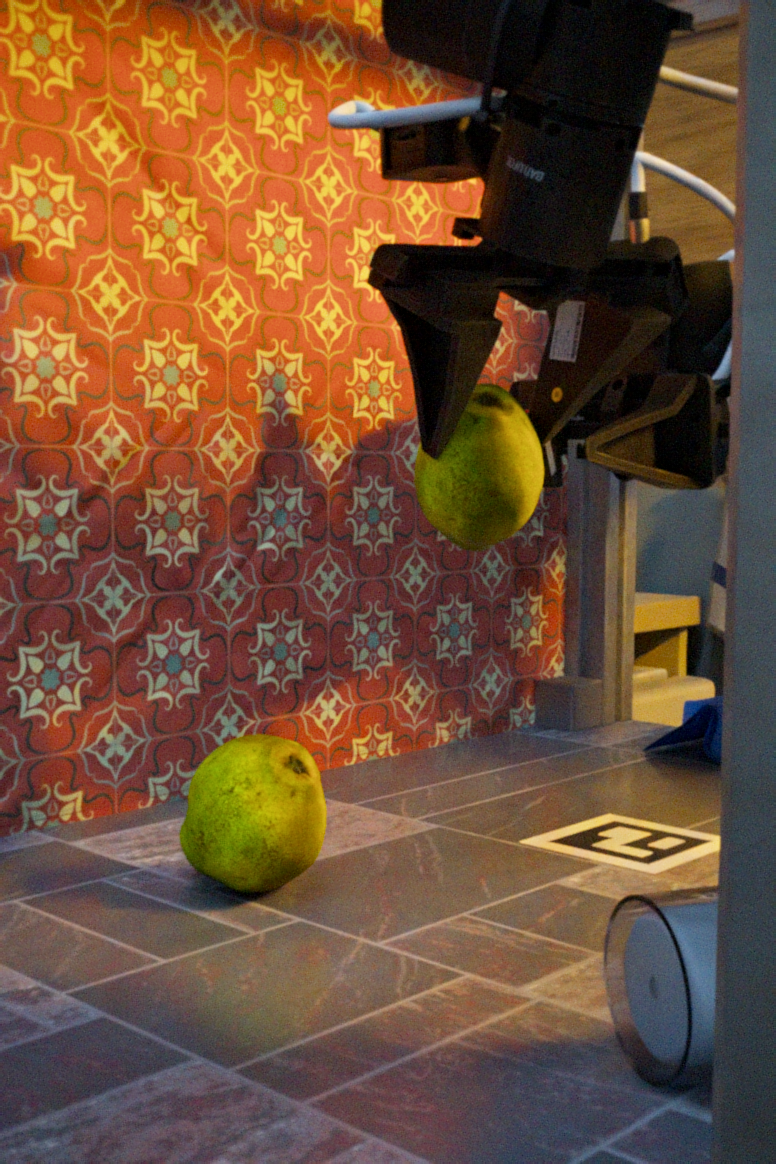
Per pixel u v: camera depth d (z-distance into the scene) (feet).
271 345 2.818
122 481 2.574
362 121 1.990
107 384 2.537
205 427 2.708
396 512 3.116
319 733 2.983
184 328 2.656
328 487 2.958
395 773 2.968
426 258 1.872
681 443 2.452
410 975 1.775
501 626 3.413
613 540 3.512
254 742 2.074
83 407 2.503
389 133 2.106
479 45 1.842
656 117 5.456
